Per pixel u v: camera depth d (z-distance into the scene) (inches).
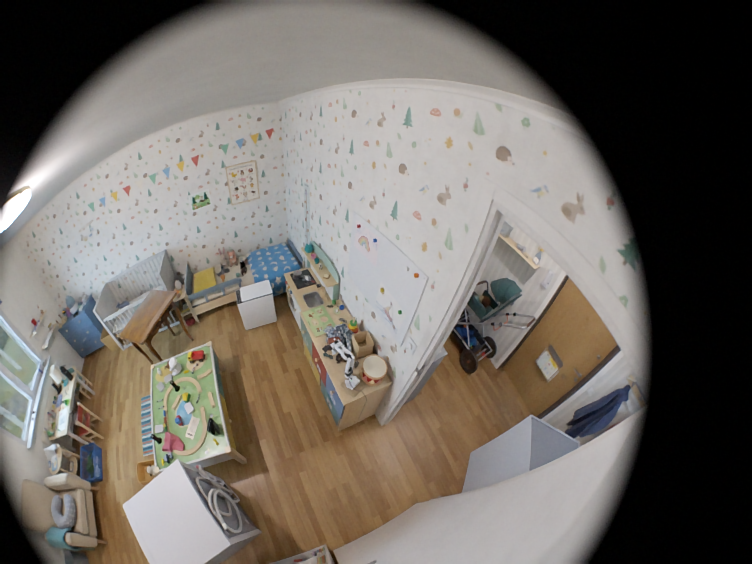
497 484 35.53
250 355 105.82
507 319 81.82
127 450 75.23
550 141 8.44
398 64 14.33
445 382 96.64
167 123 47.37
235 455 67.01
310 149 67.17
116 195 66.93
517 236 65.21
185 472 45.24
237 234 121.19
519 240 64.98
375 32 7.34
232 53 10.88
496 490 29.50
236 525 48.85
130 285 106.77
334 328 78.00
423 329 48.60
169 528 35.96
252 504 69.53
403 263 47.36
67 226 57.02
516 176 15.84
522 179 15.21
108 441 75.76
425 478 73.31
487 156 18.35
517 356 87.74
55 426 55.30
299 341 110.26
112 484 64.24
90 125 10.86
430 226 36.10
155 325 80.96
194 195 91.95
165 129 57.95
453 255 33.58
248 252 129.36
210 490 47.94
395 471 76.04
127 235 85.88
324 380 79.32
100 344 103.03
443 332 43.47
